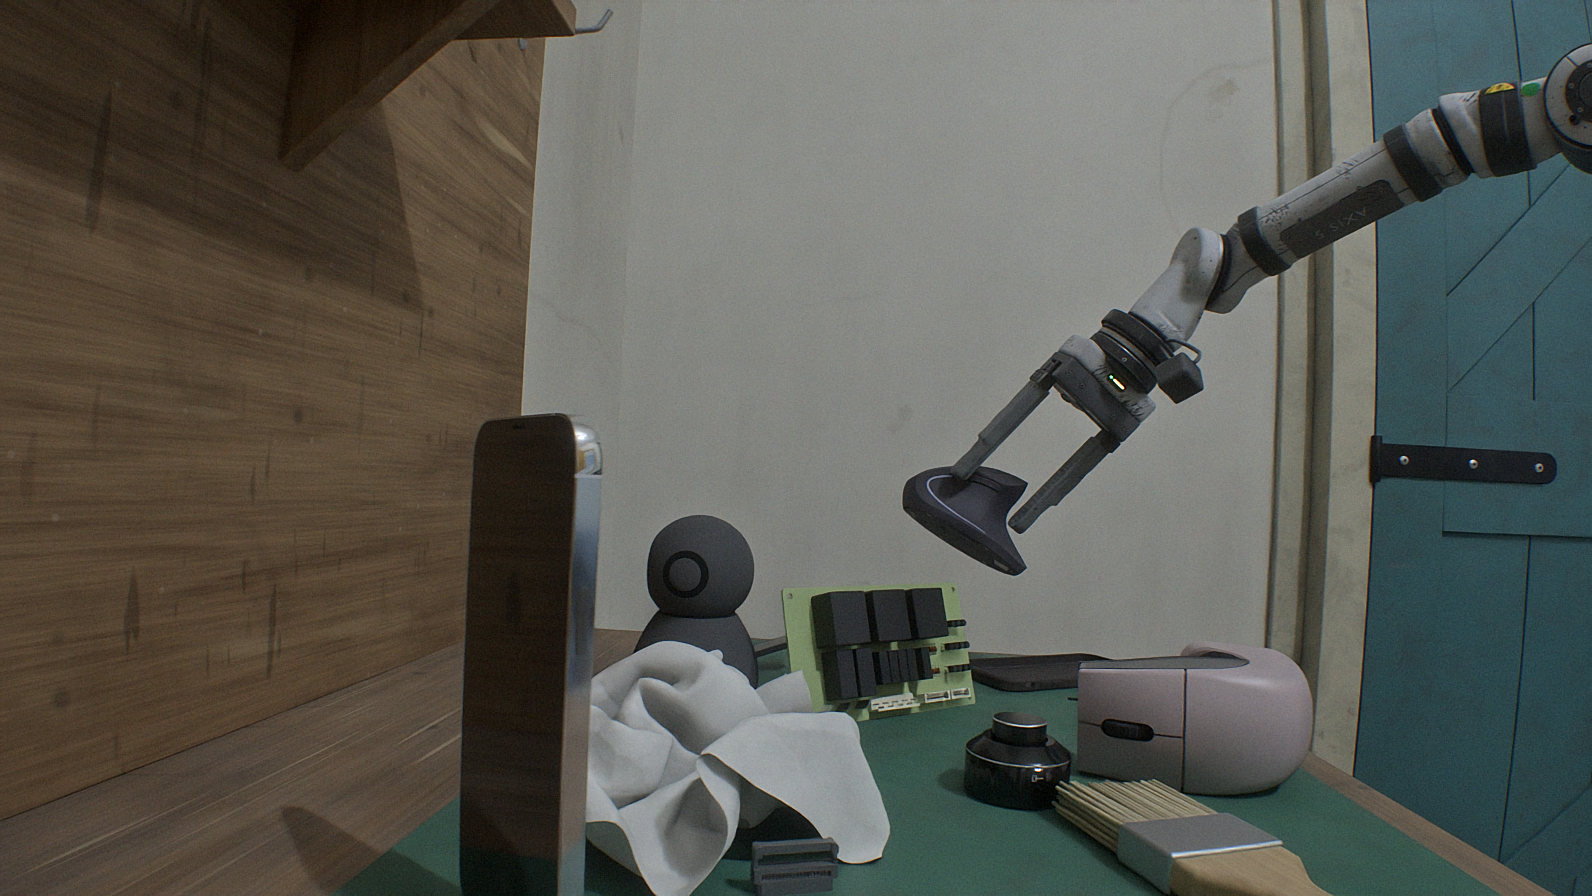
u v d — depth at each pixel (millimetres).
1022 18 1228
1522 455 1101
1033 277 1222
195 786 365
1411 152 529
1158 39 1212
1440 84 1128
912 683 565
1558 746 1103
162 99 371
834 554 1239
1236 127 1202
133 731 374
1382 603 1119
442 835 332
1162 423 1206
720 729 361
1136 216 1212
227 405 435
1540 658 1108
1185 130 1207
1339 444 1125
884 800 399
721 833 329
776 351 1250
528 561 240
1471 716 1115
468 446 732
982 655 768
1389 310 1123
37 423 318
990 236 1228
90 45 325
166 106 374
